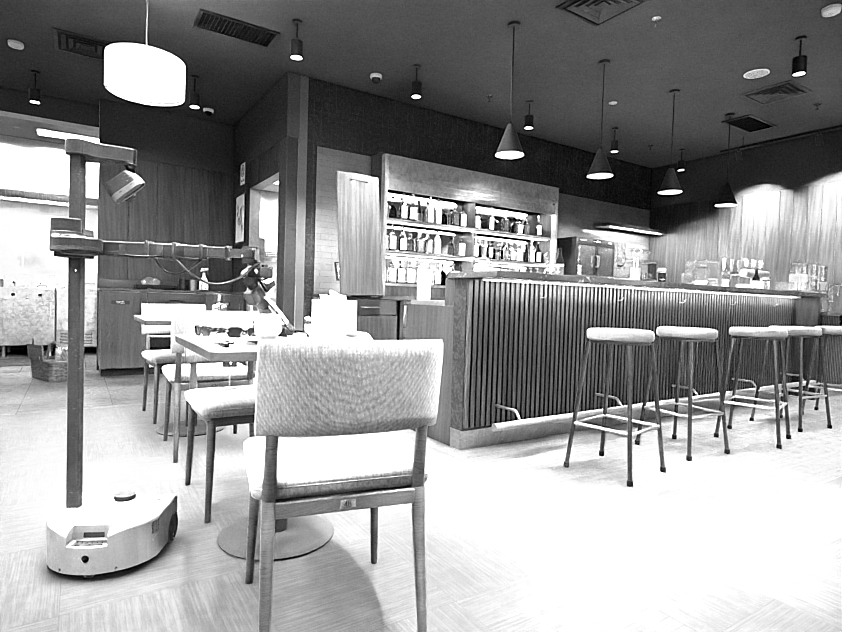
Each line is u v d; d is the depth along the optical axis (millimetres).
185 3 3838
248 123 6104
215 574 1710
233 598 1579
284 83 5049
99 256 5872
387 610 1541
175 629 1426
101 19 4103
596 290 3767
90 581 1647
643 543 2024
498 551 1924
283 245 5034
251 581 1662
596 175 4684
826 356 5421
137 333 5594
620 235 7723
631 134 6492
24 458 2804
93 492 2366
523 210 6272
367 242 4835
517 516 2242
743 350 4946
